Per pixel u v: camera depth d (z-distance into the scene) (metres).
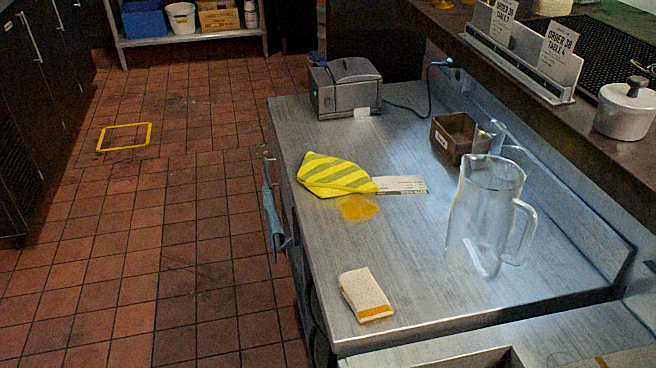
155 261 2.028
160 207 2.324
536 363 0.753
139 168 2.602
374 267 0.926
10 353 1.677
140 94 3.354
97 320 1.785
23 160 2.075
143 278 1.951
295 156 1.252
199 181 2.493
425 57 1.560
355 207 1.075
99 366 1.629
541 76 0.870
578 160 0.766
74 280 1.949
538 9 1.238
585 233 0.928
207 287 1.905
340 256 0.952
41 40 2.476
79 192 2.435
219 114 3.091
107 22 4.000
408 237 0.993
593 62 0.965
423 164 1.210
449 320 0.827
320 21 3.342
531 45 0.911
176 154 2.710
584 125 0.774
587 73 0.917
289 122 1.400
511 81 0.919
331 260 0.944
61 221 2.252
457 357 0.762
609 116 0.726
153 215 2.275
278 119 1.416
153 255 2.057
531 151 1.086
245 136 2.858
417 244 0.976
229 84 3.462
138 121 3.035
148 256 2.053
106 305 1.841
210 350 1.671
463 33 1.125
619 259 0.851
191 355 1.657
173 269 1.988
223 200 2.359
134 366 1.626
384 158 1.236
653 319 0.786
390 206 1.077
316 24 3.780
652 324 0.789
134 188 2.454
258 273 1.961
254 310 1.809
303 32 3.794
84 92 3.065
